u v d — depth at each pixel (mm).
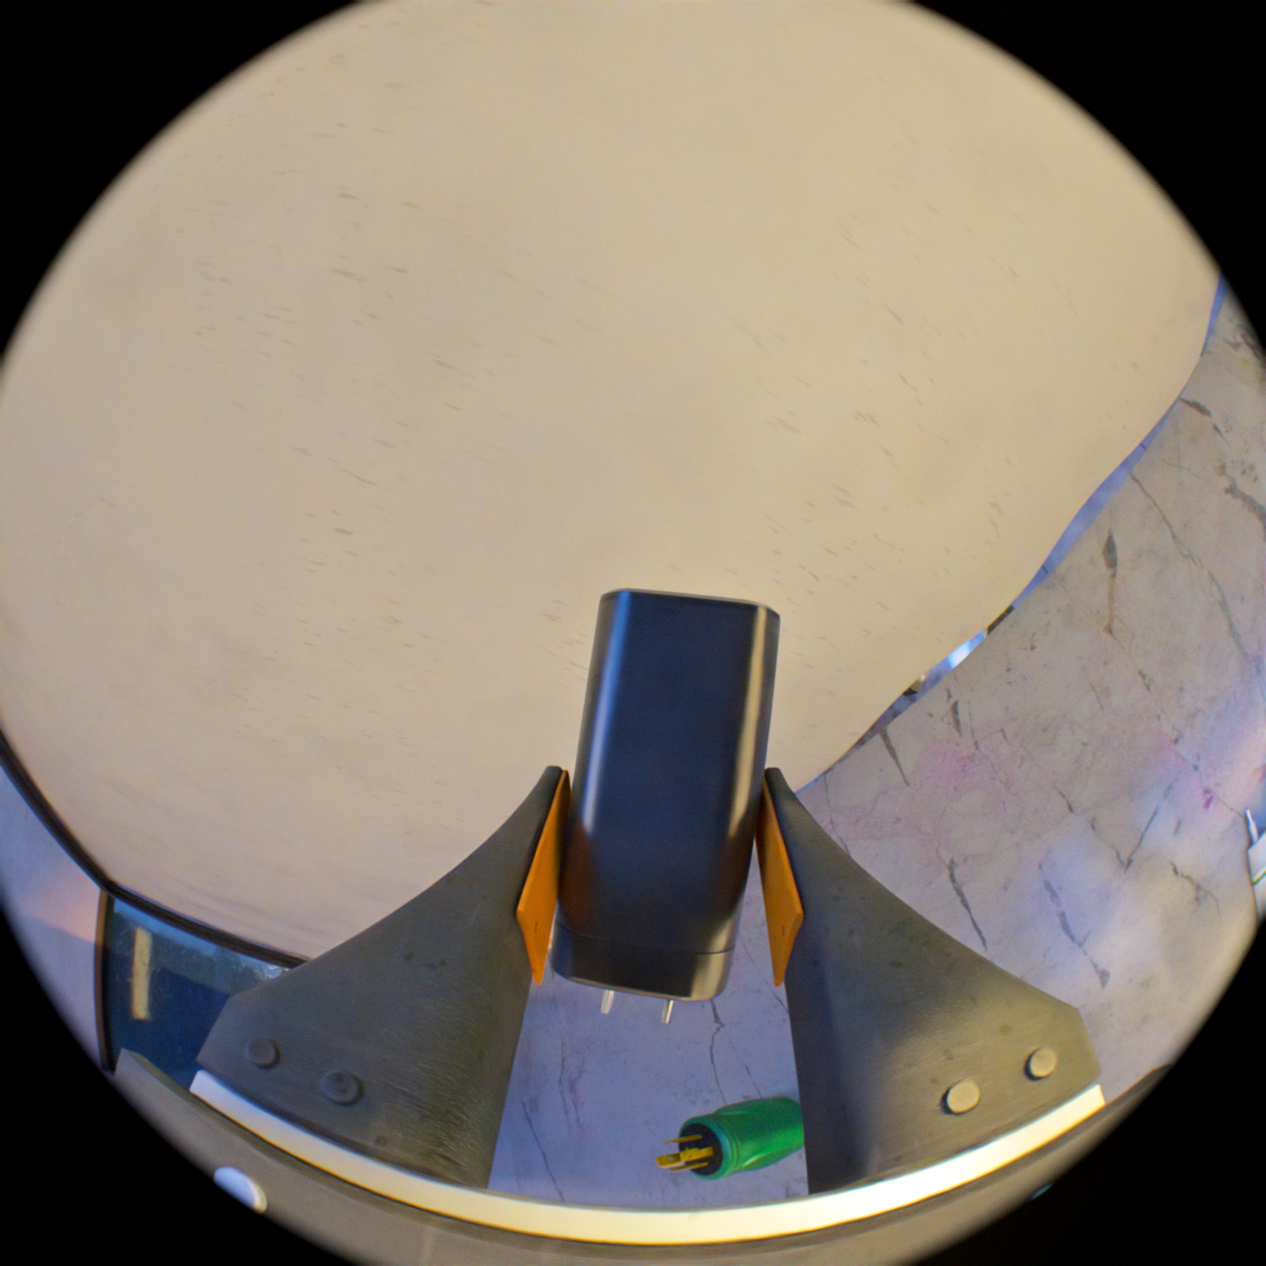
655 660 90
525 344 159
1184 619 161
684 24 79
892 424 191
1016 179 106
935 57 70
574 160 117
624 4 71
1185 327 126
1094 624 216
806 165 122
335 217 113
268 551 197
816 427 189
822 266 149
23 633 191
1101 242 113
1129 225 97
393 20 58
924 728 306
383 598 224
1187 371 147
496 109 99
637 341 162
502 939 61
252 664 244
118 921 1322
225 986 1537
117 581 188
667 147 117
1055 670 234
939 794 281
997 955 203
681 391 176
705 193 129
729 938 81
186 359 133
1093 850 179
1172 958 105
